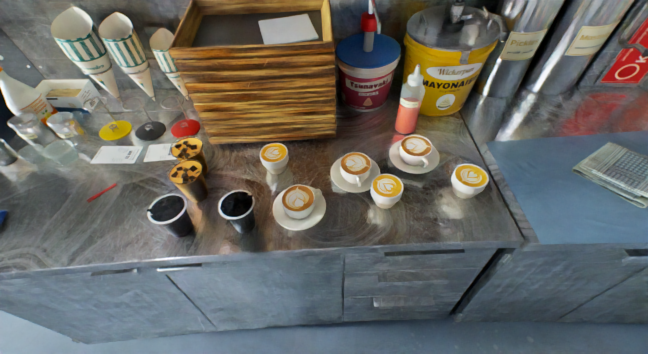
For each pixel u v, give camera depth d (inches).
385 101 49.47
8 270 35.16
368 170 38.13
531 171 40.09
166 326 54.64
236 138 44.15
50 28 48.15
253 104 40.02
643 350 60.07
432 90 44.14
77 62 45.76
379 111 48.97
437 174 40.52
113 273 36.66
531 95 49.28
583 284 45.04
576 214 36.10
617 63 46.40
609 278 43.54
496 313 54.03
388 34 49.47
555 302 50.18
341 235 35.55
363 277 43.65
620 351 59.94
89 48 44.80
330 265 40.55
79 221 38.52
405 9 46.96
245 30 39.85
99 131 48.53
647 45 44.38
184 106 51.51
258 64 36.01
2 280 36.12
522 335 61.45
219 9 42.44
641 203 36.47
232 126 42.64
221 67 36.25
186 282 42.36
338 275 42.91
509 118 46.40
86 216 38.92
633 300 49.25
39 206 40.19
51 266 35.12
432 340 61.14
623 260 36.87
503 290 46.65
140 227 37.55
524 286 45.58
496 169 40.61
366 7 46.48
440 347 60.41
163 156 44.70
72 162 44.67
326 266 40.73
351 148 44.20
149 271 39.42
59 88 52.91
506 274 42.57
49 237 37.37
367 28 42.17
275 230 36.35
